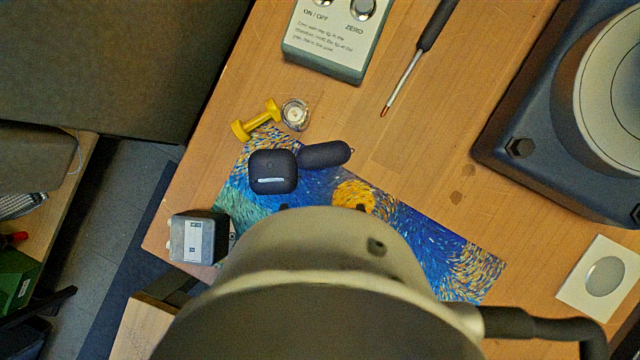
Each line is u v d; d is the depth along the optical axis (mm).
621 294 250
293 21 222
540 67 208
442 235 258
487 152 220
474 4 240
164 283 379
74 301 1195
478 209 255
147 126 245
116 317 1184
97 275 1175
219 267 278
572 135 190
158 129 261
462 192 255
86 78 171
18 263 925
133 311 332
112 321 1187
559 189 210
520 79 226
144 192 1124
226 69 261
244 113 264
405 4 244
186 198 276
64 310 1202
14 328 1115
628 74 178
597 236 248
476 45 243
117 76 191
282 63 257
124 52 186
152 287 362
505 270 259
